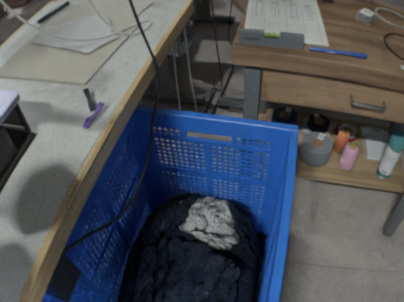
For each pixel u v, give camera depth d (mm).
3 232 448
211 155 971
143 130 961
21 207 478
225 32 2272
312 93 826
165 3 915
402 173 1184
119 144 876
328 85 794
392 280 1077
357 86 771
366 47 762
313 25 833
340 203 1331
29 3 3217
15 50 826
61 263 512
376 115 817
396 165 1212
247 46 767
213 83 1887
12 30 2739
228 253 888
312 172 1220
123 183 938
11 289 386
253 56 766
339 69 728
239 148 922
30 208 476
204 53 2100
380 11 928
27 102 652
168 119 904
